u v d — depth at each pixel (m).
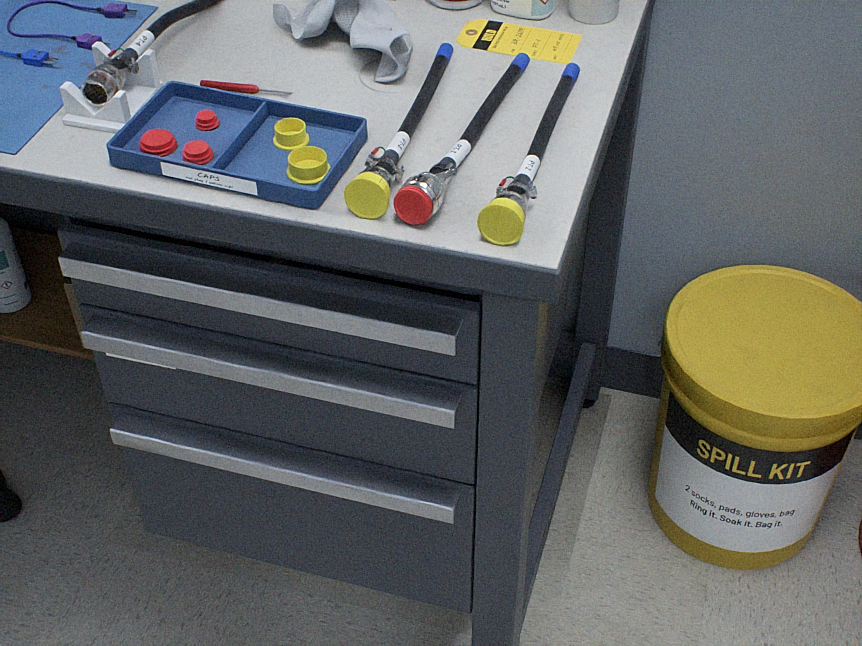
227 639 1.678
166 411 1.230
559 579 1.750
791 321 1.623
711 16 1.530
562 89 1.067
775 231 1.726
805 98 1.569
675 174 1.710
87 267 1.070
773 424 1.515
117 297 1.127
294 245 0.962
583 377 1.833
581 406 1.828
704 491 1.663
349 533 1.284
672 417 1.648
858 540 1.799
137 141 1.024
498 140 1.028
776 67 1.551
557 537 1.806
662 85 1.618
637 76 1.542
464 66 1.121
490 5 1.211
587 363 1.856
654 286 1.863
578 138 1.030
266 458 1.208
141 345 1.126
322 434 1.178
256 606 1.718
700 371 1.553
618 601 1.721
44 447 1.948
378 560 1.304
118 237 1.080
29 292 1.974
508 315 0.986
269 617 1.704
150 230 1.066
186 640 1.677
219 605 1.720
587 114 1.058
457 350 1.039
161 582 1.750
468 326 1.014
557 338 1.636
